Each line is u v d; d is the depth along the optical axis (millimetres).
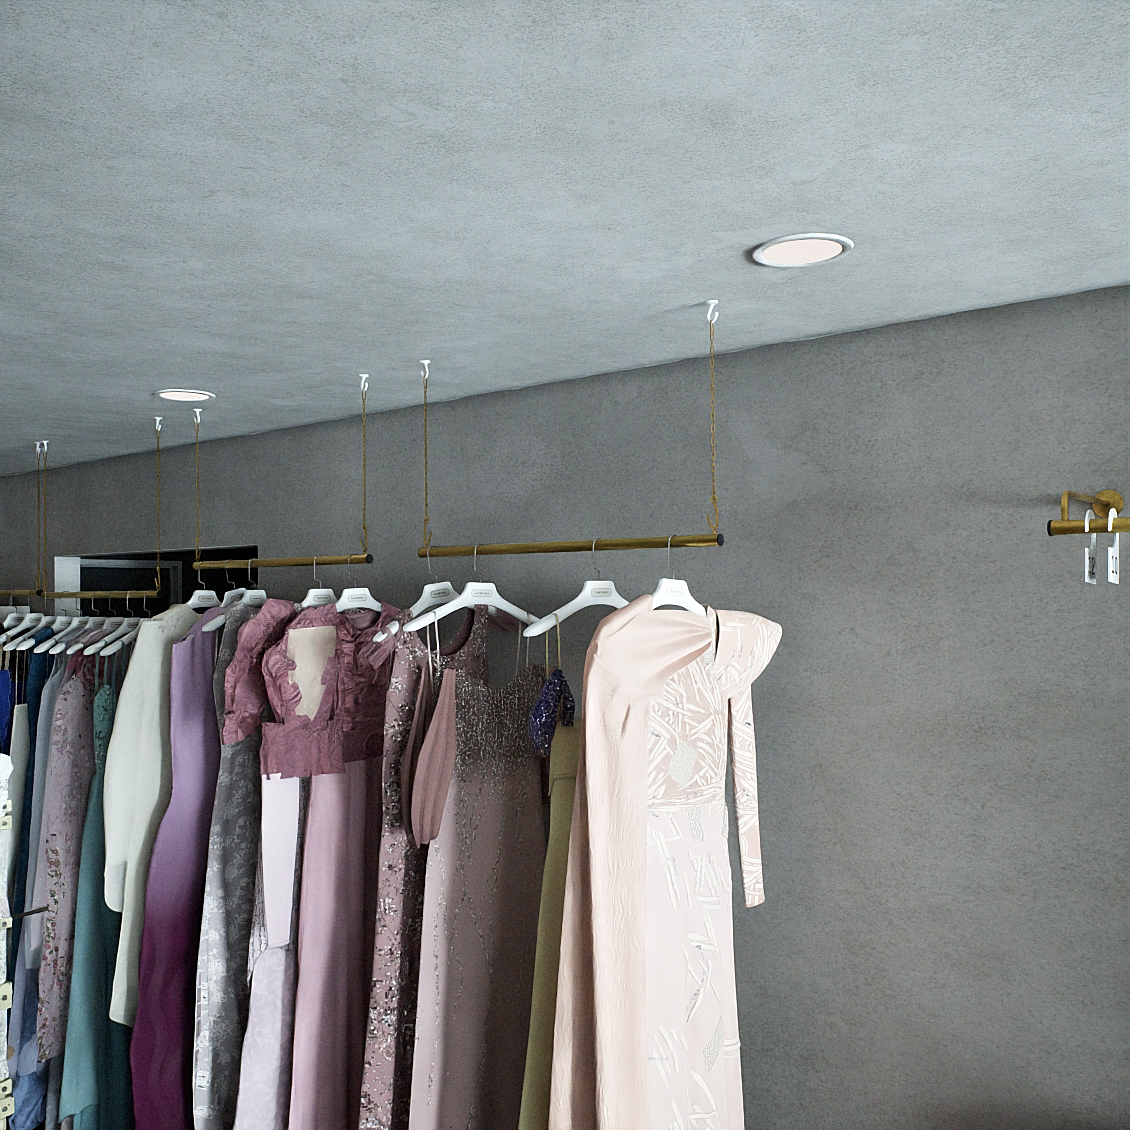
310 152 1404
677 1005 2116
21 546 5032
